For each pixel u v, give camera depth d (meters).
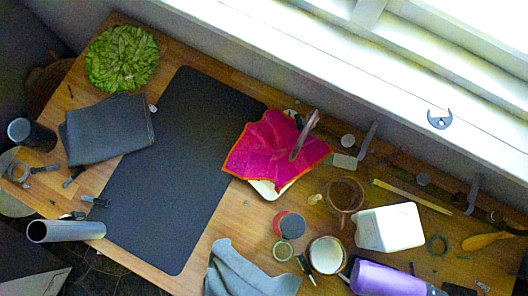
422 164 0.875
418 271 0.816
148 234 0.820
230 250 0.777
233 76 0.917
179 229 0.825
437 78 0.633
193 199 0.841
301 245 0.824
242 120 0.889
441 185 0.864
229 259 0.766
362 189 0.761
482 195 0.860
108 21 0.946
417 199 0.850
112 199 0.837
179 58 0.925
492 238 0.828
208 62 0.924
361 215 0.709
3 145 1.647
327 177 0.862
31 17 1.462
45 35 1.585
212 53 0.910
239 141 0.871
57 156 0.858
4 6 1.332
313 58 0.636
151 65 0.895
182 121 0.885
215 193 0.846
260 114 0.894
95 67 0.895
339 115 0.874
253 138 0.861
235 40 0.657
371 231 0.663
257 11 0.655
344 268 0.814
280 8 0.657
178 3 0.655
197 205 0.838
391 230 0.619
